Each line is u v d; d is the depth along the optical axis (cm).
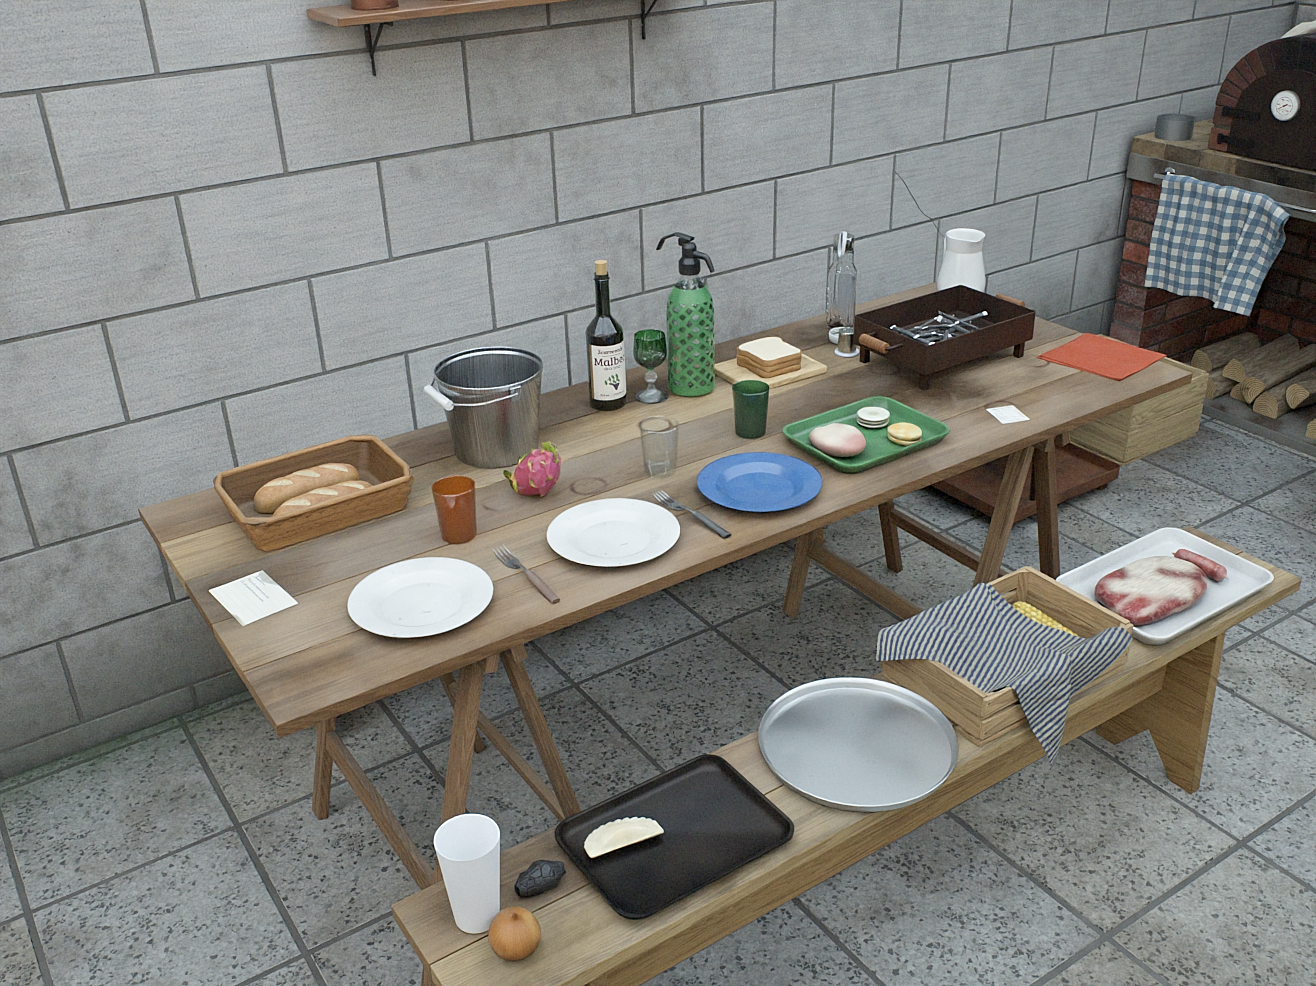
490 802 260.6
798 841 186.6
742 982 218.8
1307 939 223.6
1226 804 254.0
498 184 282.9
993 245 384.2
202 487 271.0
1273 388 402.6
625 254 309.4
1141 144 396.2
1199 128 405.3
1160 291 418.9
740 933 228.3
